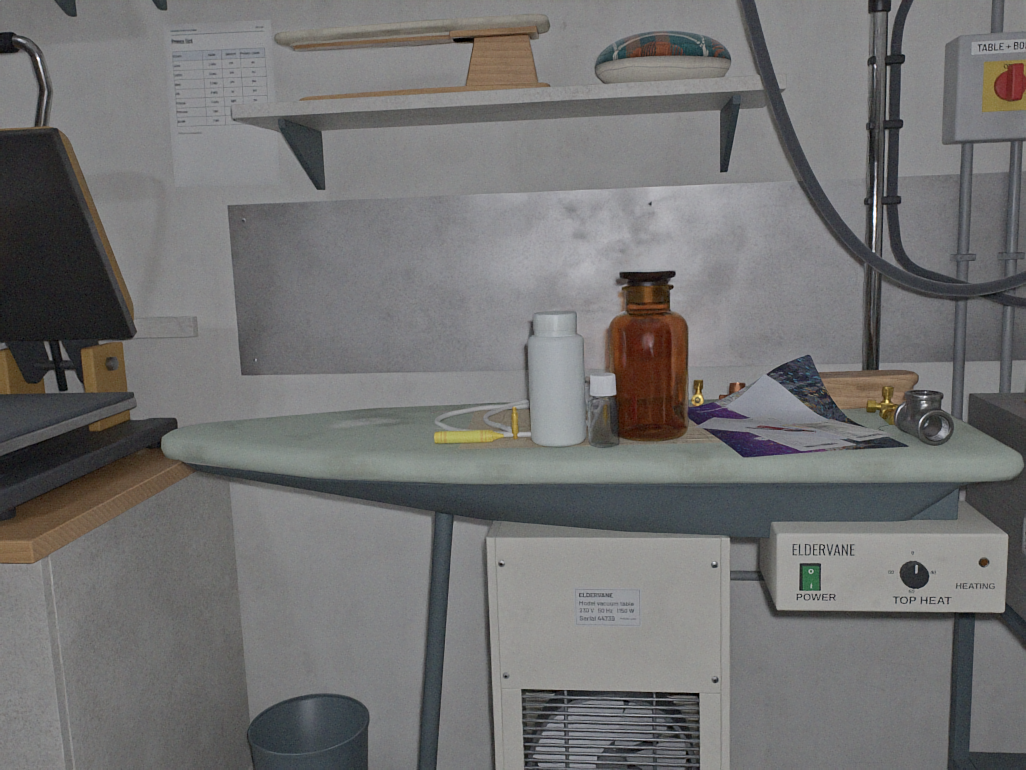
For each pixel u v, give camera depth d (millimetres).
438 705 1447
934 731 1796
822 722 1819
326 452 1236
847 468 1110
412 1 1690
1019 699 1767
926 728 1797
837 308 1688
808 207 1665
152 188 1803
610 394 1184
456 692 1898
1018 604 1310
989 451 1112
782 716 1826
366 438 1309
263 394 1844
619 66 1482
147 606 1543
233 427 1423
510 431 1285
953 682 1563
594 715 1274
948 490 1153
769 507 1186
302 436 1338
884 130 1503
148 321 1820
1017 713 1771
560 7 1663
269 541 1893
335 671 1922
